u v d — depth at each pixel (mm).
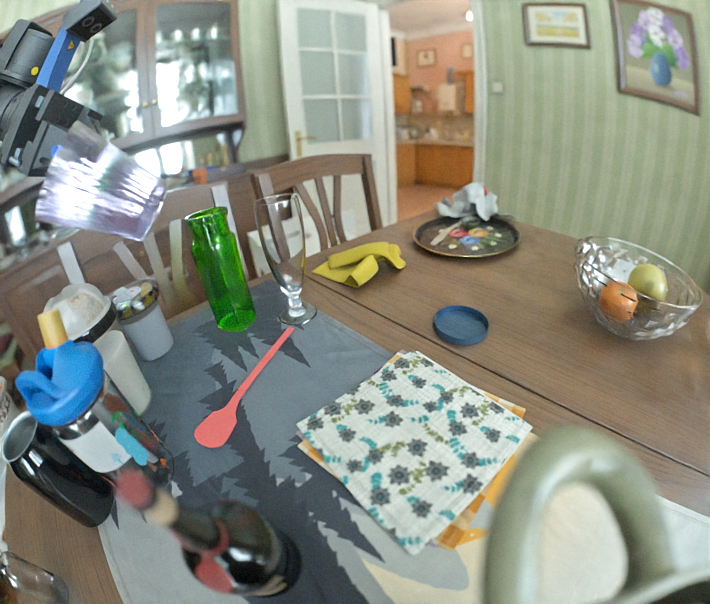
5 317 649
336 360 348
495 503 68
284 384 316
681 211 902
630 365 279
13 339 788
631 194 1116
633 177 1067
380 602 124
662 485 137
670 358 268
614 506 55
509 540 52
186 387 308
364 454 233
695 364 242
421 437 244
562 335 351
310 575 143
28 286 746
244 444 246
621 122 980
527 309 412
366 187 900
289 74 1544
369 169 876
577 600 88
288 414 279
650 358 280
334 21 1488
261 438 253
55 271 855
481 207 778
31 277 751
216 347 375
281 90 1789
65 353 126
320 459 232
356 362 343
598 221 1337
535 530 52
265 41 1509
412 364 328
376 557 156
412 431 251
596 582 94
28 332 775
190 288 1461
